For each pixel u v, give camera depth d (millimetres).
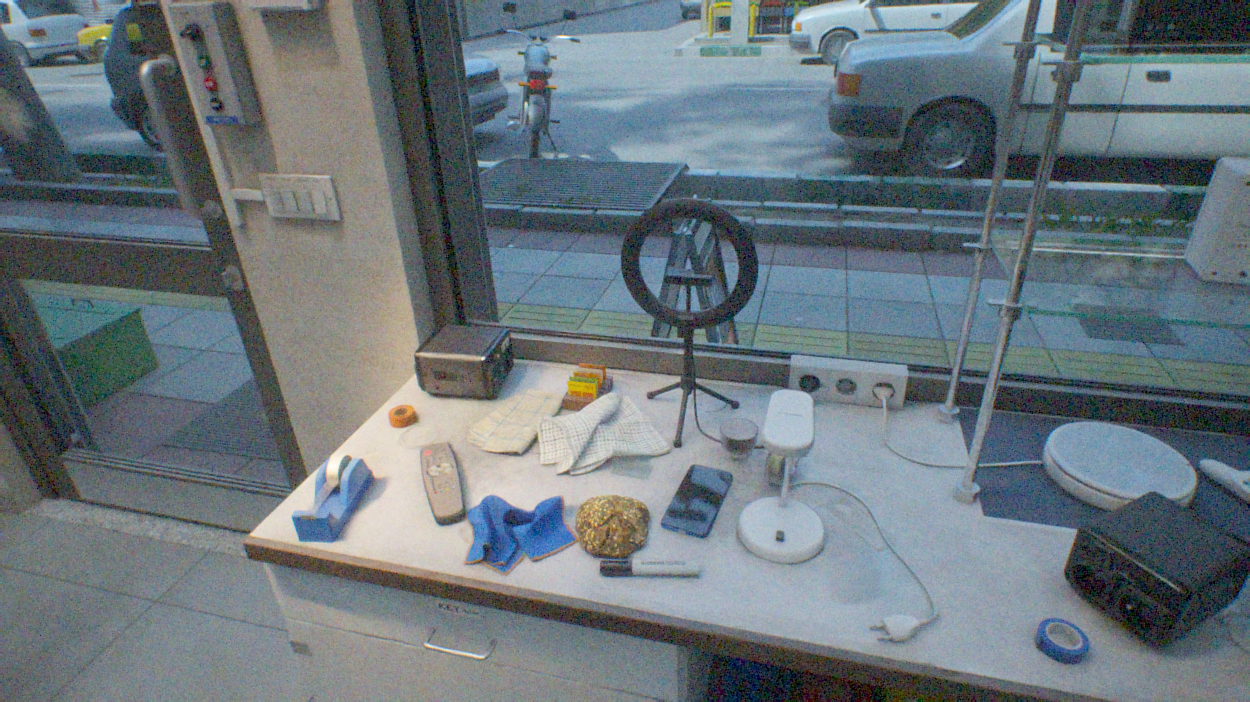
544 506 1049
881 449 1198
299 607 1128
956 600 912
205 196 1551
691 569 953
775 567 972
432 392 1378
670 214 1120
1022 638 858
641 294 1200
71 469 2176
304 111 1301
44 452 2173
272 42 1254
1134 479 1049
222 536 2093
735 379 1407
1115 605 853
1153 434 1209
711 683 1254
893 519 1048
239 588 1917
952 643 855
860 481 1127
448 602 1021
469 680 1097
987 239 1106
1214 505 1051
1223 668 813
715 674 1269
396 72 1294
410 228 1413
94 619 1838
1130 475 1057
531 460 1204
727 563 981
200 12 1212
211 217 1573
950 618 887
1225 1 820
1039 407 1270
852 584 941
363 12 1212
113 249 1698
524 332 1514
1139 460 1087
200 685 1655
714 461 1185
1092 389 1247
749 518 1033
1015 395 1272
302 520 1027
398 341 1498
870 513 1061
